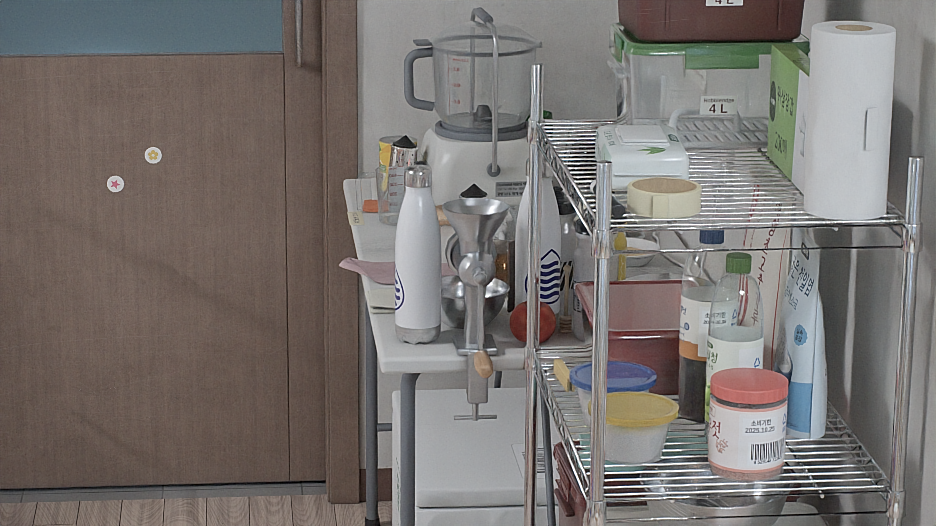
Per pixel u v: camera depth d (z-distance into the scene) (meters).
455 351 3.702
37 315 4.985
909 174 2.802
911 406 2.939
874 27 2.818
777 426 2.922
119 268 4.976
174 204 4.950
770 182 3.015
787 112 3.035
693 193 2.836
